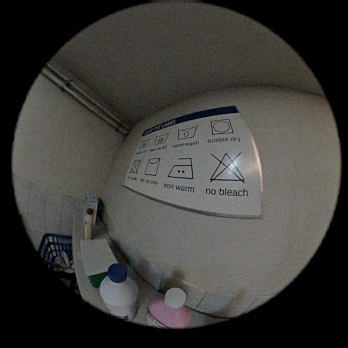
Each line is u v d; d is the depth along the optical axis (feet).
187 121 1.095
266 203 0.334
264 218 0.298
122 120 2.413
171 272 0.371
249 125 0.614
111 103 1.776
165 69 0.977
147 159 1.184
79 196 1.160
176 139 1.040
